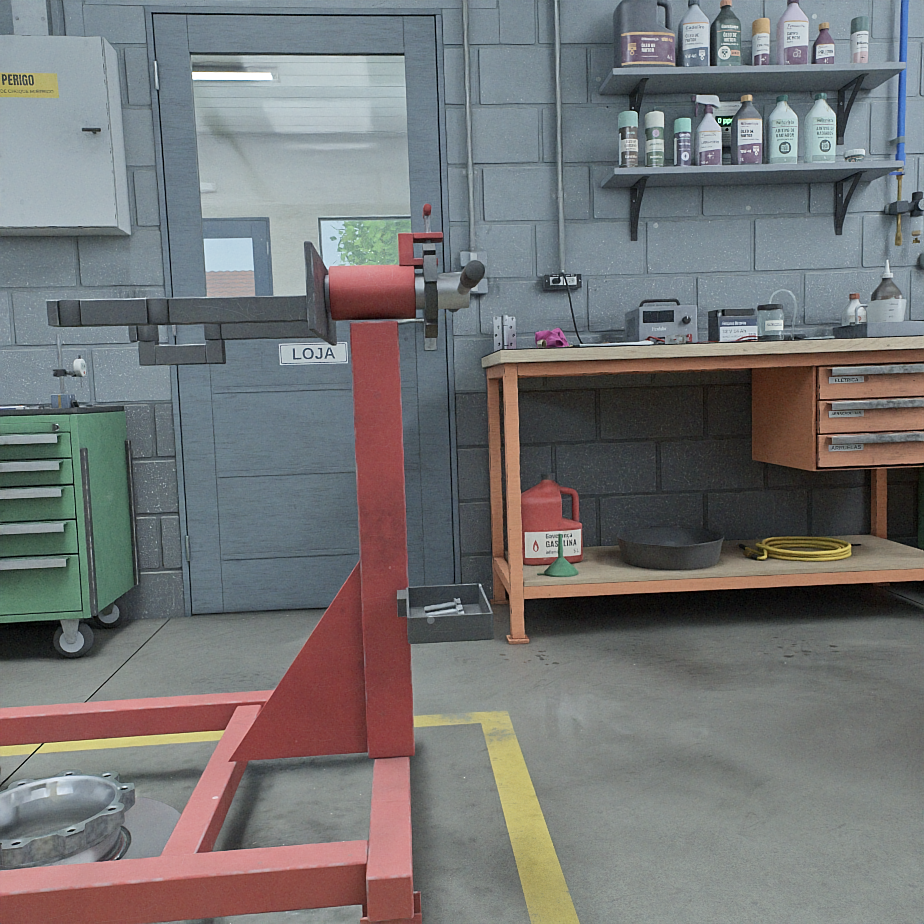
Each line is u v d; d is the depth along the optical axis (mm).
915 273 3298
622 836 1543
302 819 1642
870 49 3218
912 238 3286
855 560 2873
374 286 1434
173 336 3103
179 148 3059
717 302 3249
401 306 1449
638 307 2953
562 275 3157
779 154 3079
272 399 3152
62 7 2999
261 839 1576
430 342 3174
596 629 2841
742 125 3048
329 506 3199
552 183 3167
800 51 3058
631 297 3223
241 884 1174
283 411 3159
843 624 2820
